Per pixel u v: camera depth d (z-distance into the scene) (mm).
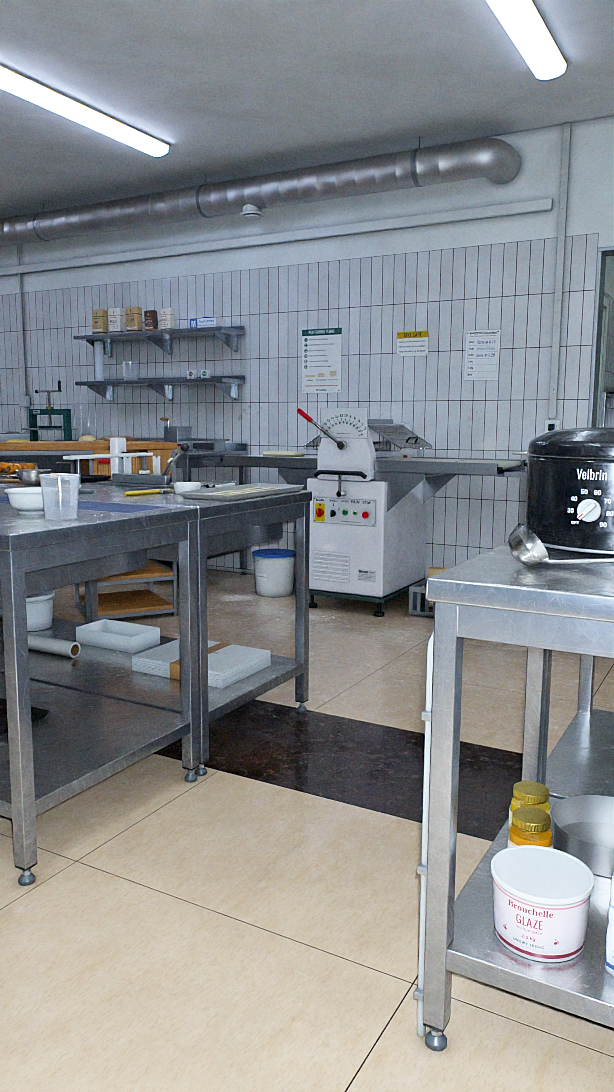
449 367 5016
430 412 5111
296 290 5467
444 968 1405
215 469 5978
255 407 5741
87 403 6512
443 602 1318
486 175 4570
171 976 1625
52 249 6493
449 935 1409
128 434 6343
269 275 5554
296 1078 1375
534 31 3333
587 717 2511
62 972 1635
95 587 3582
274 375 5632
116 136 4558
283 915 1827
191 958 1679
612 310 6852
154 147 4769
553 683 3469
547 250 4648
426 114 4385
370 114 4388
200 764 2551
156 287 6034
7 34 3510
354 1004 1549
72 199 6100
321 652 3917
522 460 4713
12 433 6559
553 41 3500
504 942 1408
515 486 4906
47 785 2022
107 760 2173
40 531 1877
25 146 4933
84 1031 1478
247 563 5941
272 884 1949
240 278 5671
